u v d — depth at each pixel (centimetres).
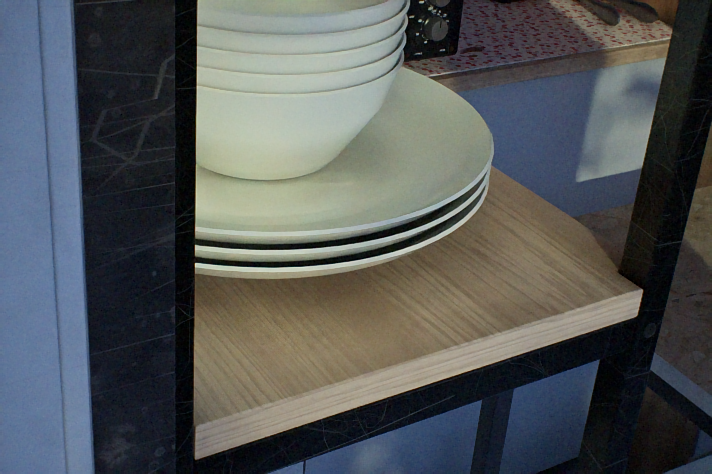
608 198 202.2
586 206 199.8
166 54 33.5
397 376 51.4
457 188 57.2
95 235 35.0
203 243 54.3
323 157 59.4
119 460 39.8
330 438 50.8
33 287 34.2
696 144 55.5
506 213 65.3
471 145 62.9
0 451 36.3
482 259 60.3
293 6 65.3
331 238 52.4
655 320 60.6
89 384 37.7
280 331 52.7
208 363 50.0
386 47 56.5
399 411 52.5
